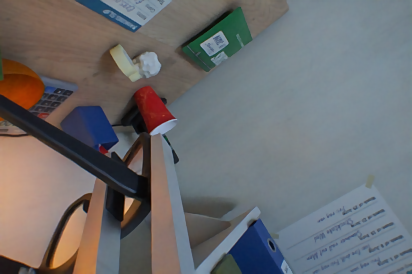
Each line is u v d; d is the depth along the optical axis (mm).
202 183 963
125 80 687
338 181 818
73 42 488
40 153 684
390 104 771
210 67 826
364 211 795
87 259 113
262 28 853
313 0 835
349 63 804
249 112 904
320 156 834
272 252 715
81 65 552
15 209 569
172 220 112
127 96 764
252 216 787
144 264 741
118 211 135
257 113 896
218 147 942
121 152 916
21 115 115
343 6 808
